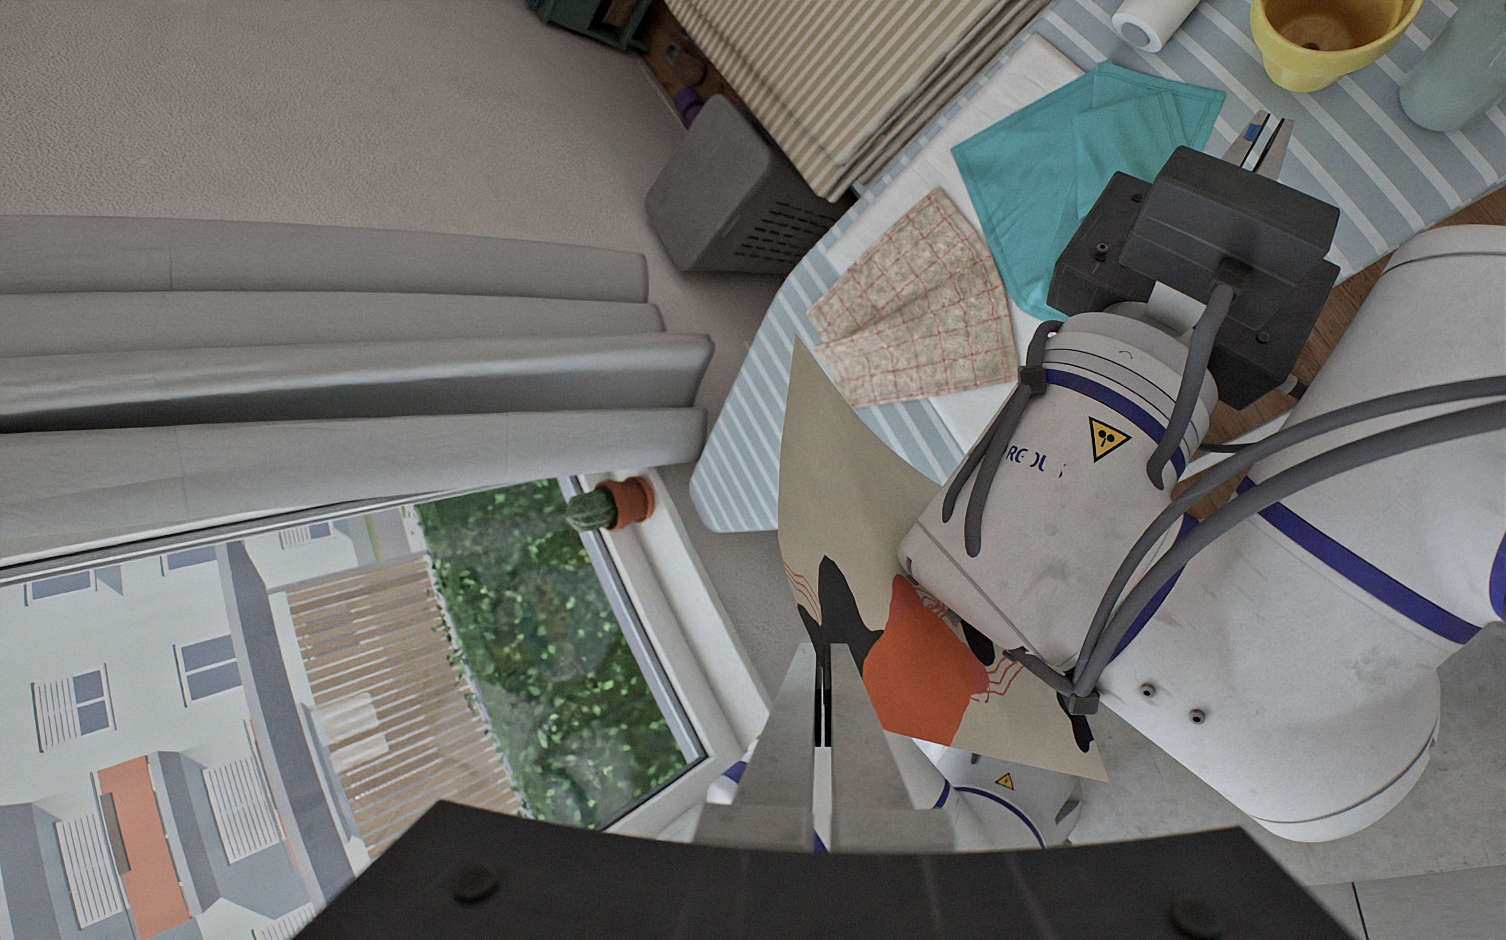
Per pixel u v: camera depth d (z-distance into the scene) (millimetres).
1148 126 356
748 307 1421
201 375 367
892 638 224
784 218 1220
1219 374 223
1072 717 285
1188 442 200
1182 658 162
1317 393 148
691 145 1145
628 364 757
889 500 310
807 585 183
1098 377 208
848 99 808
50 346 325
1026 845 441
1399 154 247
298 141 748
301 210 696
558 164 1223
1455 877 449
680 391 885
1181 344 198
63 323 336
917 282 537
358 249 578
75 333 341
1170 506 146
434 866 56
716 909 53
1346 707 126
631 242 1238
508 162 1100
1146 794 471
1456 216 601
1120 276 235
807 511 217
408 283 639
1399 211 256
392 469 536
